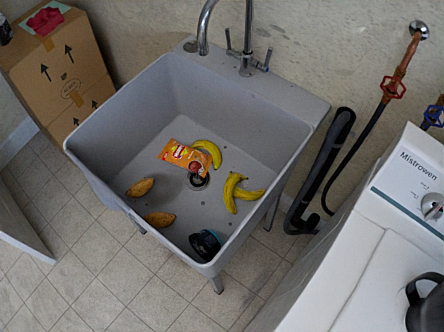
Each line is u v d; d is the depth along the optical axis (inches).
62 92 54.16
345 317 19.91
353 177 41.39
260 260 58.46
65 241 60.26
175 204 41.49
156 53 51.14
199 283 56.34
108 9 49.55
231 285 56.07
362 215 25.05
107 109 35.68
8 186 67.05
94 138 36.26
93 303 53.72
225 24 35.81
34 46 43.37
